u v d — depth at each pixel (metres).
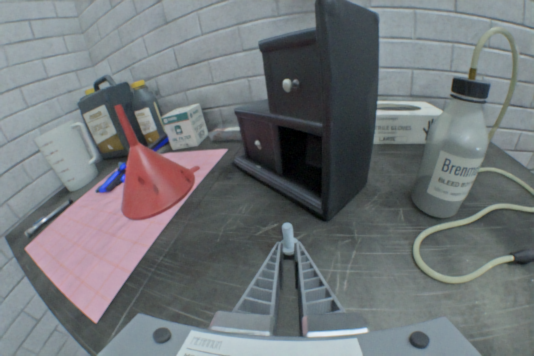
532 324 0.065
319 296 0.089
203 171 0.393
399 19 0.321
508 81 0.287
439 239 0.171
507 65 0.268
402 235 0.190
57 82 0.452
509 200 0.176
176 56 0.505
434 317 0.112
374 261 0.174
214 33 0.447
